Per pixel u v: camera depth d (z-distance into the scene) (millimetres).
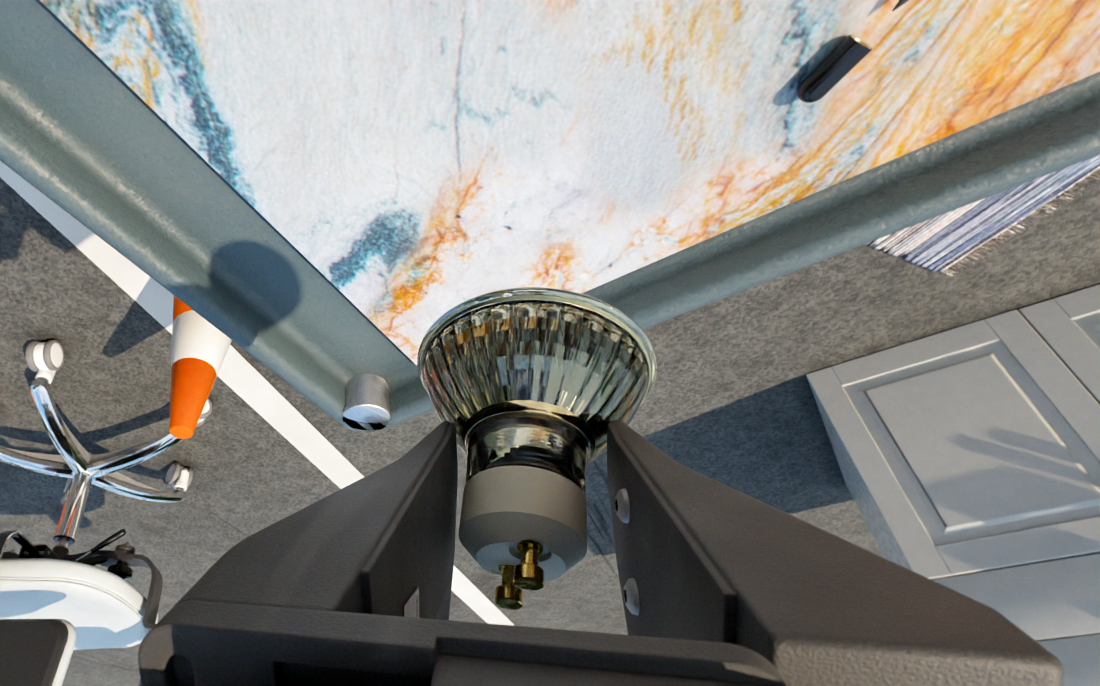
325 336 317
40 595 1407
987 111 215
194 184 253
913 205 227
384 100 220
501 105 220
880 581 66
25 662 1230
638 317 273
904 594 64
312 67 213
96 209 242
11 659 1237
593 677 57
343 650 63
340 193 250
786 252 246
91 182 244
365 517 92
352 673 66
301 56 210
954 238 1258
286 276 288
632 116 221
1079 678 1084
